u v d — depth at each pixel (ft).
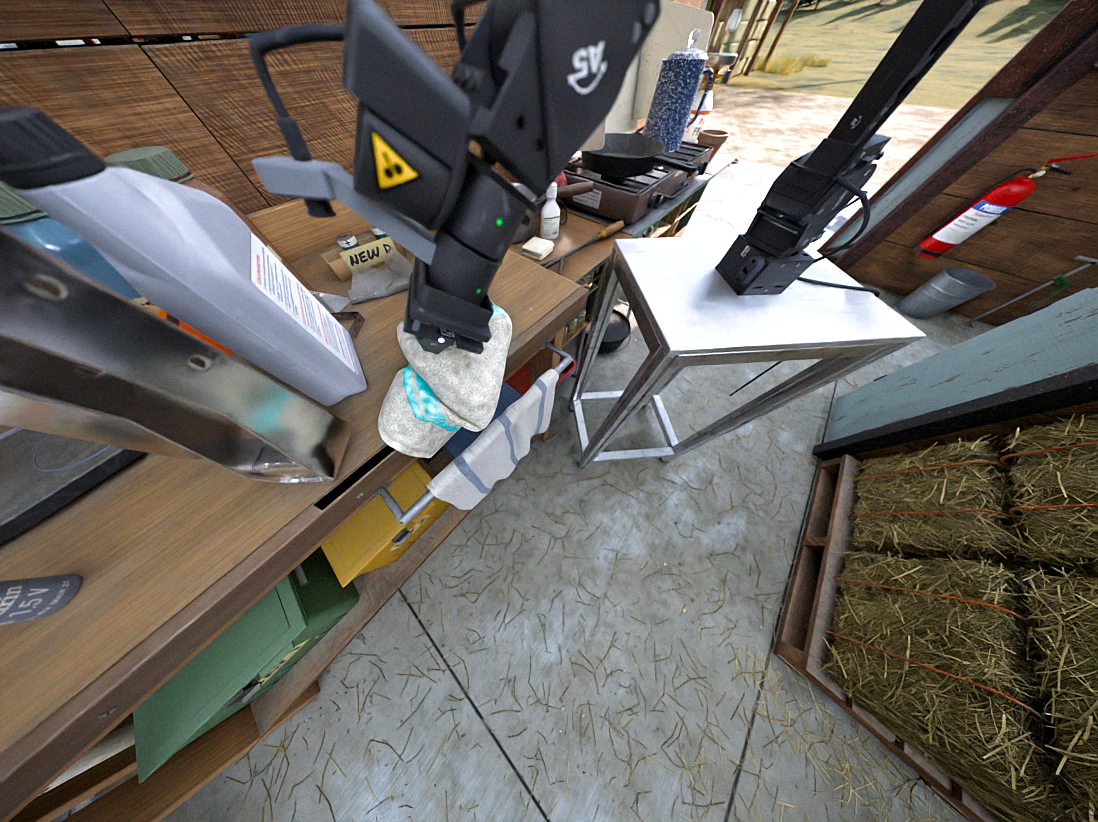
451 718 2.376
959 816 2.024
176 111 1.123
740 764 2.198
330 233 1.745
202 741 1.694
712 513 3.337
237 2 1.085
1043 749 1.322
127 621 0.676
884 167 10.761
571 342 5.092
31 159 0.376
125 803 1.340
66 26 0.882
